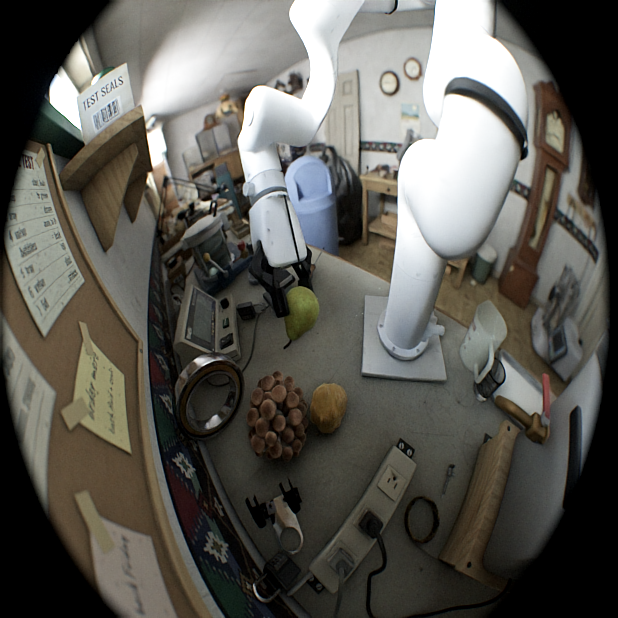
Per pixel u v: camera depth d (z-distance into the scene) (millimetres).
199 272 710
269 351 428
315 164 1227
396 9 103
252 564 148
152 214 1502
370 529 137
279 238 290
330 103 234
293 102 224
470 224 114
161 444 176
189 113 2160
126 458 94
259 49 1271
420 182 137
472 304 1350
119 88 94
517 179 803
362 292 490
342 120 2009
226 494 248
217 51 996
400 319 305
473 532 83
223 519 185
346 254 2229
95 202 176
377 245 2241
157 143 1631
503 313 1162
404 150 1544
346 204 2041
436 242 144
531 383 184
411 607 75
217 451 294
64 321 71
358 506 189
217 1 398
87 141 89
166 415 235
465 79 55
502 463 108
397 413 284
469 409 237
